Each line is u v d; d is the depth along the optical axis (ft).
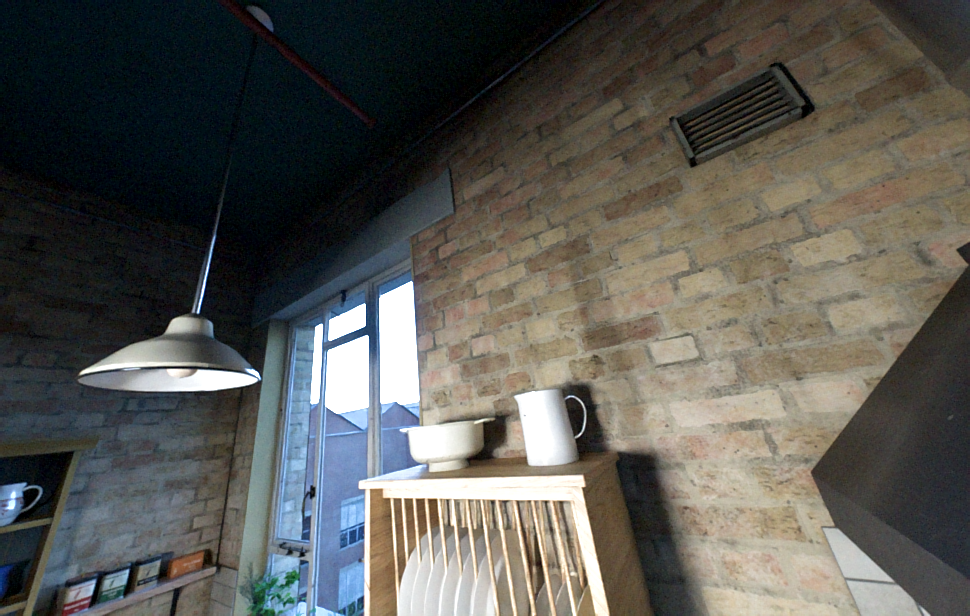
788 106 2.539
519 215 3.826
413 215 4.958
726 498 2.207
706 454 2.322
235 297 7.656
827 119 2.374
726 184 2.657
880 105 2.225
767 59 2.694
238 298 7.707
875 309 2.016
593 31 3.838
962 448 1.105
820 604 1.870
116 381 2.312
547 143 3.839
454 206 4.519
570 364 3.045
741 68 2.797
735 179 2.628
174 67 4.371
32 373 4.955
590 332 3.017
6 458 4.553
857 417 1.898
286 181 6.469
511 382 3.361
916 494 1.160
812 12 2.591
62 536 4.735
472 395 3.604
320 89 4.877
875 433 1.629
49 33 3.878
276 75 4.620
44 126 4.888
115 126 5.020
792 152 2.460
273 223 7.614
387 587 2.697
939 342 1.622
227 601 5.404
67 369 5.252
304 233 7.268
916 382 1.586
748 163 2.602
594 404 2.842
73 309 5.497
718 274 2.540
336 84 4.837
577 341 3.069
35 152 5.256
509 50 4.646
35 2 3.613
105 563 4.976
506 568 2.193
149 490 5.584
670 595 2.249
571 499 2.008
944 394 1.353
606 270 3.072
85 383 2.096
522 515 2.973
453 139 4.926
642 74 3.337
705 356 2.463
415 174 5.293
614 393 2.766
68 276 5.566
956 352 1.453
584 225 3.301
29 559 4.433
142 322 6.176
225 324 7.313
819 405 2.053
